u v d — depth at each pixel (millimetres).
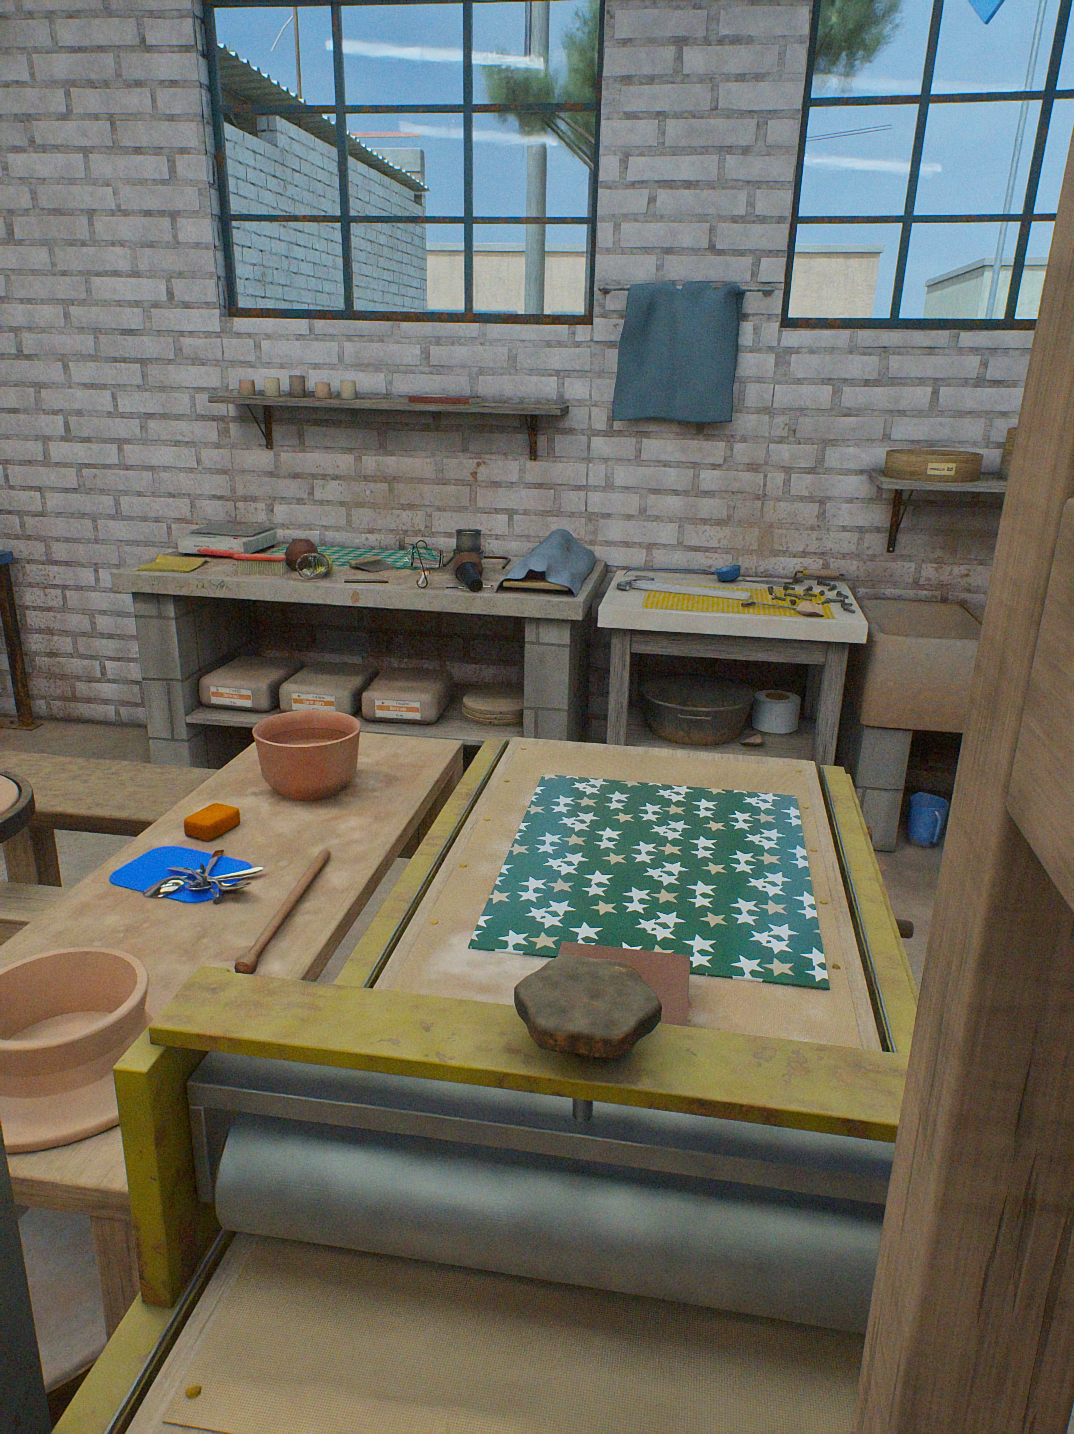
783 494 3435
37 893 1402
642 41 3086
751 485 3438
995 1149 261
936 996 277
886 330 3226
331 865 1417
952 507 3359
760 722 3435
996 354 3196
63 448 3807
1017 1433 289
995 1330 279
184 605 3335
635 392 3344
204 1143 730
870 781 3159
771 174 3138
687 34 3059
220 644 3602
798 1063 662
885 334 3225
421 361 3491
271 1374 676
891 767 3134
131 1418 670
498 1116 688
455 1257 694
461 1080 656
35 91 3419
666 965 1073
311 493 3707
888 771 3139
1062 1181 261
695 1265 662
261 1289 734
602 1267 673
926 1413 292
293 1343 696
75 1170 889
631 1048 672
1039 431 227
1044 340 229
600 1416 654
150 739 3442
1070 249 218
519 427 3507
